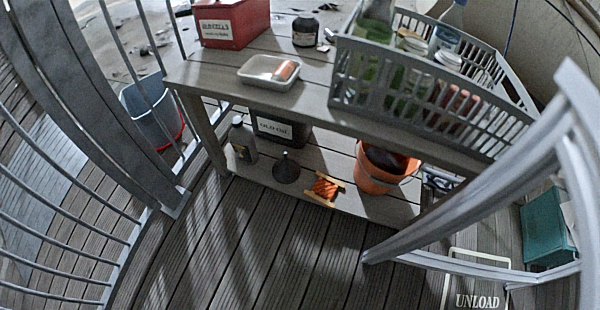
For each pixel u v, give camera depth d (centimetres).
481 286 58.9
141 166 55.4
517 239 68.6
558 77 8.9
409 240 38.7
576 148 7.5
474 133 37.6
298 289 64.3
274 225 77.8
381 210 72.6
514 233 70.9
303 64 48.7
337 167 82.8
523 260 61.3
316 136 91.2
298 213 80.8
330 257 71.2
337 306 60.7
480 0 74.3
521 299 49.4
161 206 71.3
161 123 63.0
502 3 63.6
